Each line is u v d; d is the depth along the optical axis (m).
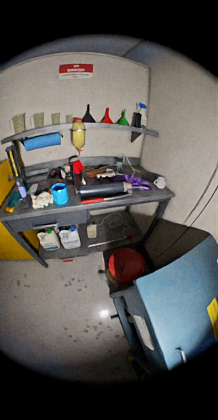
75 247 1.090
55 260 1.147
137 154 1.025
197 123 0.324
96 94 0.536
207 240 0.365
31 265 1.043
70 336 0.498
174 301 0.203
